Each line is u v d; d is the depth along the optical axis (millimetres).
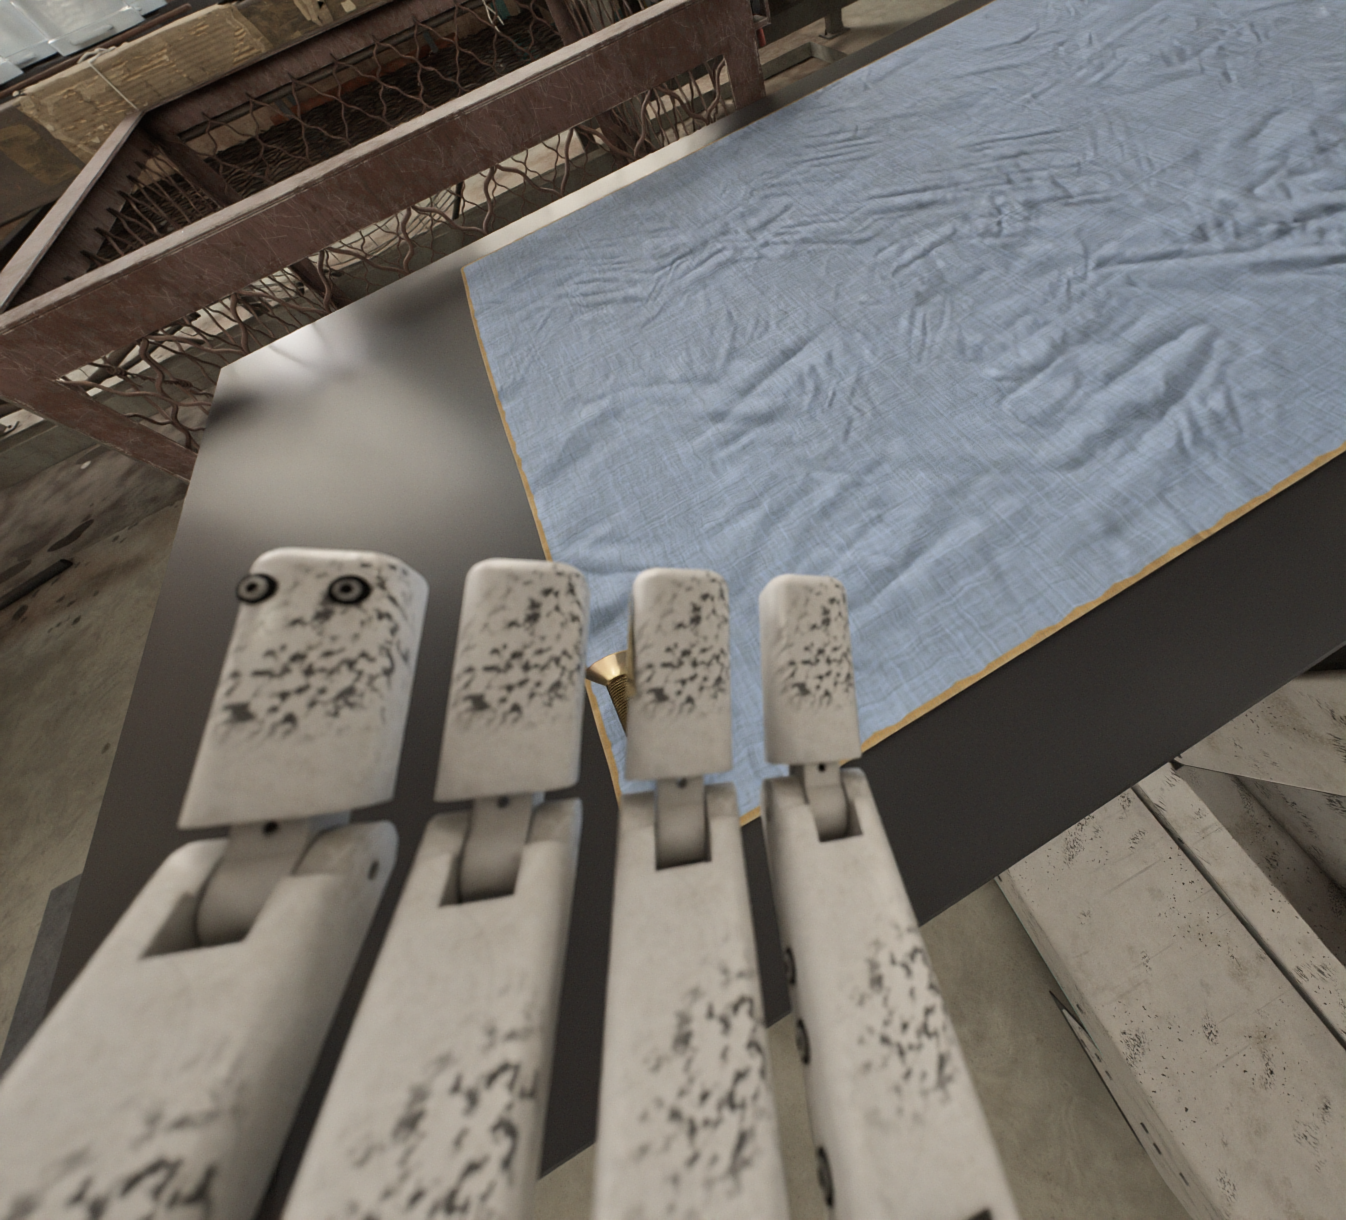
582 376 386
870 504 270
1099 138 396
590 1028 183
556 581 57
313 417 445
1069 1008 665
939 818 192
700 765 57
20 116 1004
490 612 53
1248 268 296
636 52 532
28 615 1623
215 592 353
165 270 488
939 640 225
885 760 206
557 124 545
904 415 296
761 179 486
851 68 578
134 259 483
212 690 307
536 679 53
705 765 57
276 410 466
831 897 51
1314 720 290
